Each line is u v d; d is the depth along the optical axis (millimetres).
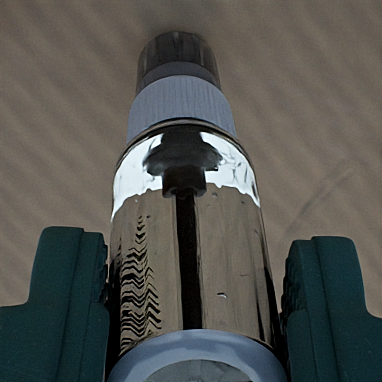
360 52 243
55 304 140
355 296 146
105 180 264
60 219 271
